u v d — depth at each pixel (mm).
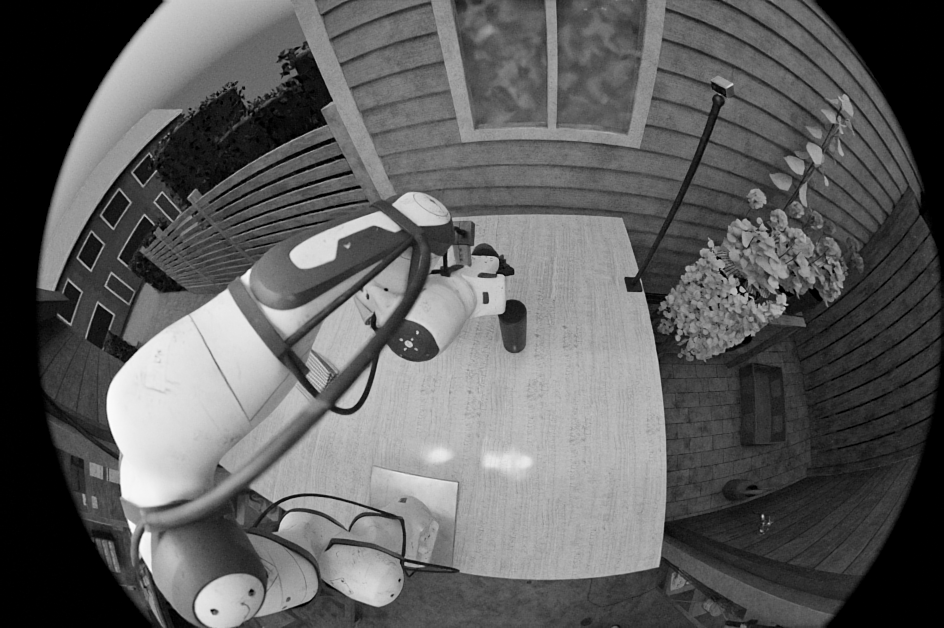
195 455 83
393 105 753
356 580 230
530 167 983
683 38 346
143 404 55
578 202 1101
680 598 759
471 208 1236
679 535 856
